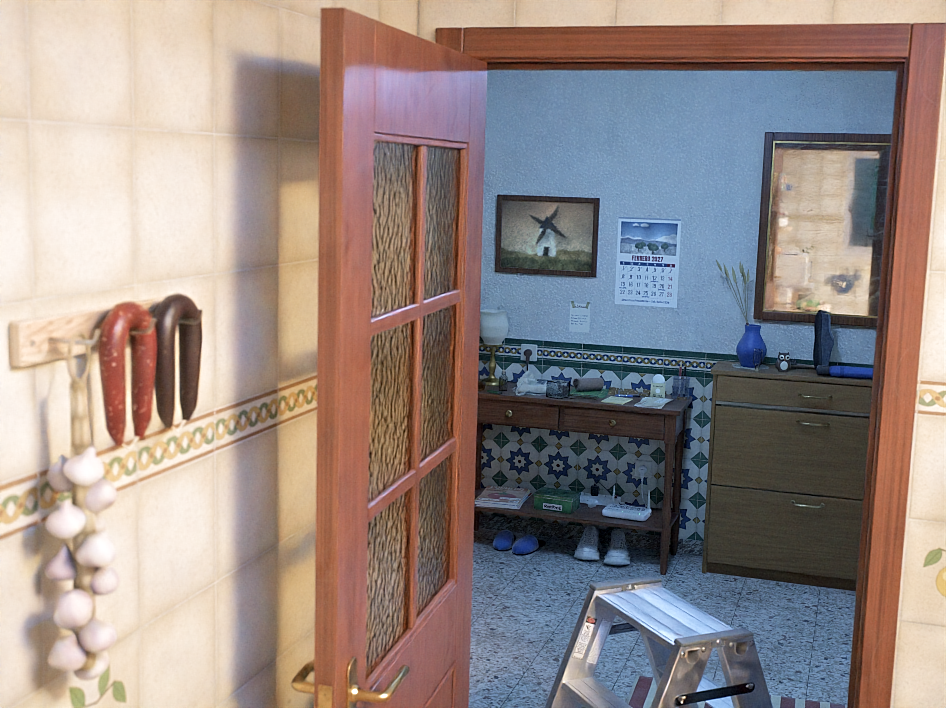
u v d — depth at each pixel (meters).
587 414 5.563
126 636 1.602
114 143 1.496
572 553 5.844
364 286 1.766
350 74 1.654
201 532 1.767
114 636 1.411
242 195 1.809
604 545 5.985
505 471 6.138
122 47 1.498
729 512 5.517
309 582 2.137
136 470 1.594
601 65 2.374
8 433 1.348
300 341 2.033
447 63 2.121
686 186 5.668
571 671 3.110
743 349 5.495
